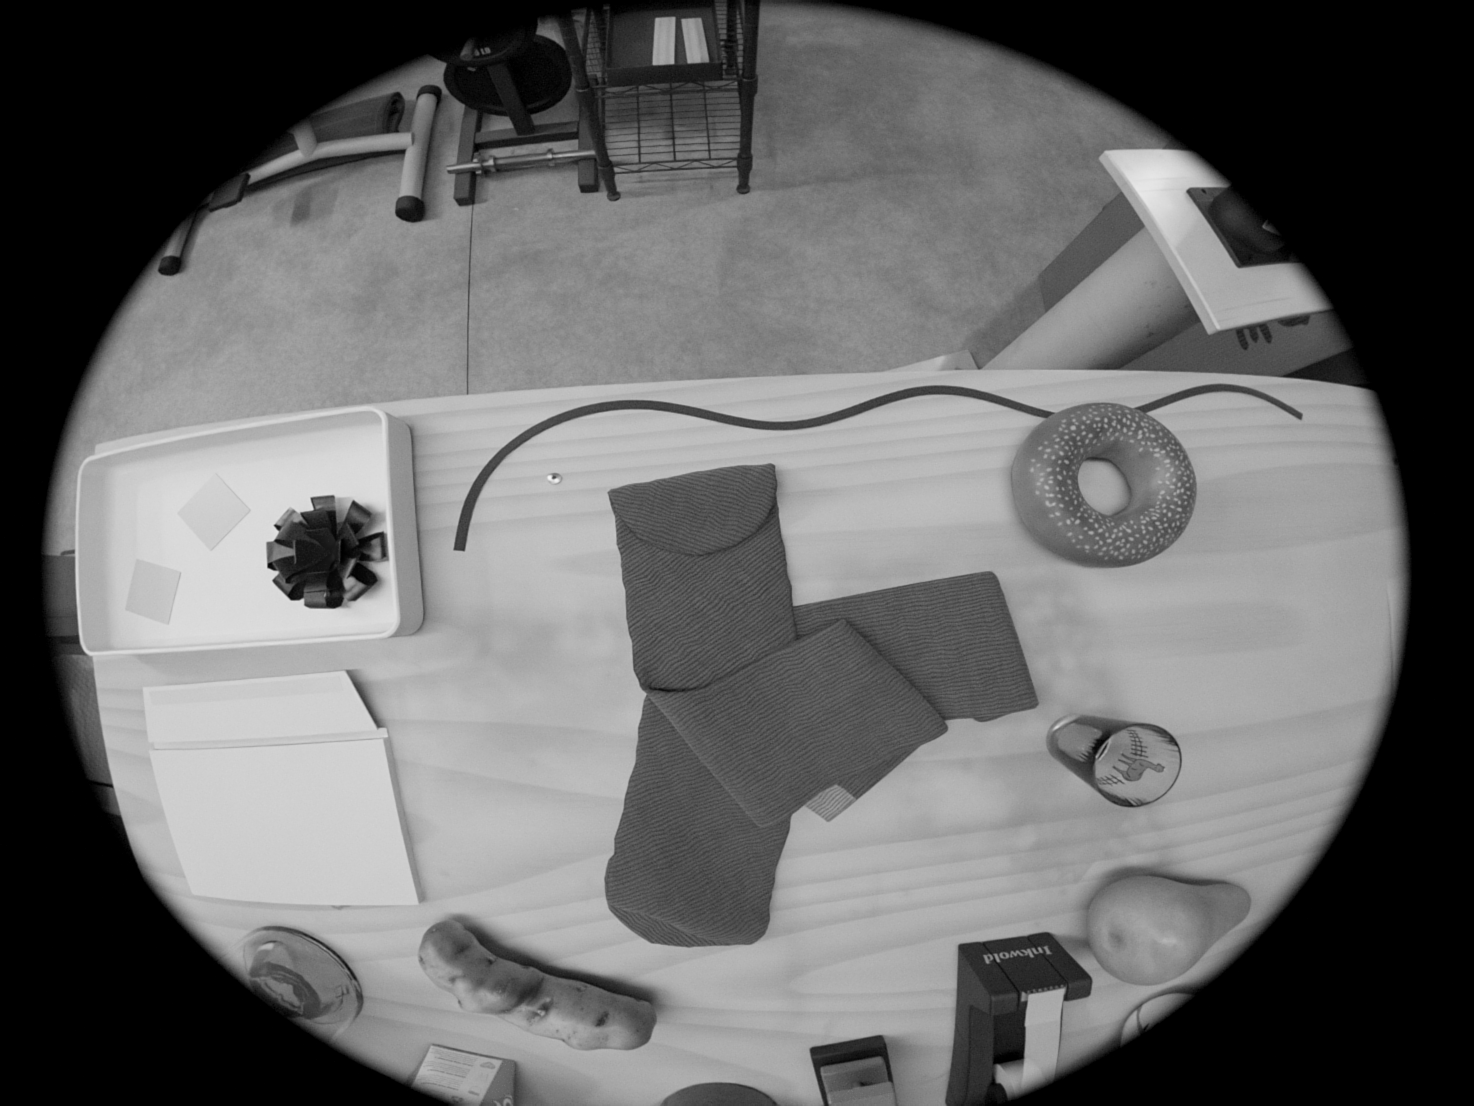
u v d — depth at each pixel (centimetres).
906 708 29.1
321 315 123.5
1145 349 50.5
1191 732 30.9
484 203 124.7
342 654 31.0
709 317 123.5
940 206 124.9
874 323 123.6
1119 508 31.4
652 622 30.3
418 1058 29.9
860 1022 30.2
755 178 125.0
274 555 29.5
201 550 30.8
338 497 30.9
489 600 31.1
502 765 30.8
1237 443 31.6
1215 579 31.3
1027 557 31.3
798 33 127.2
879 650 30.6
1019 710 29.2
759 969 30.3
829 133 125.6
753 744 29.1
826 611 30.7
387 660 31.0
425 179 125.0
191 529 30.8
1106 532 27.9
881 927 30.4
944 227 124.6
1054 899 30.5
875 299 123.8
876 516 31.4
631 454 31.5
